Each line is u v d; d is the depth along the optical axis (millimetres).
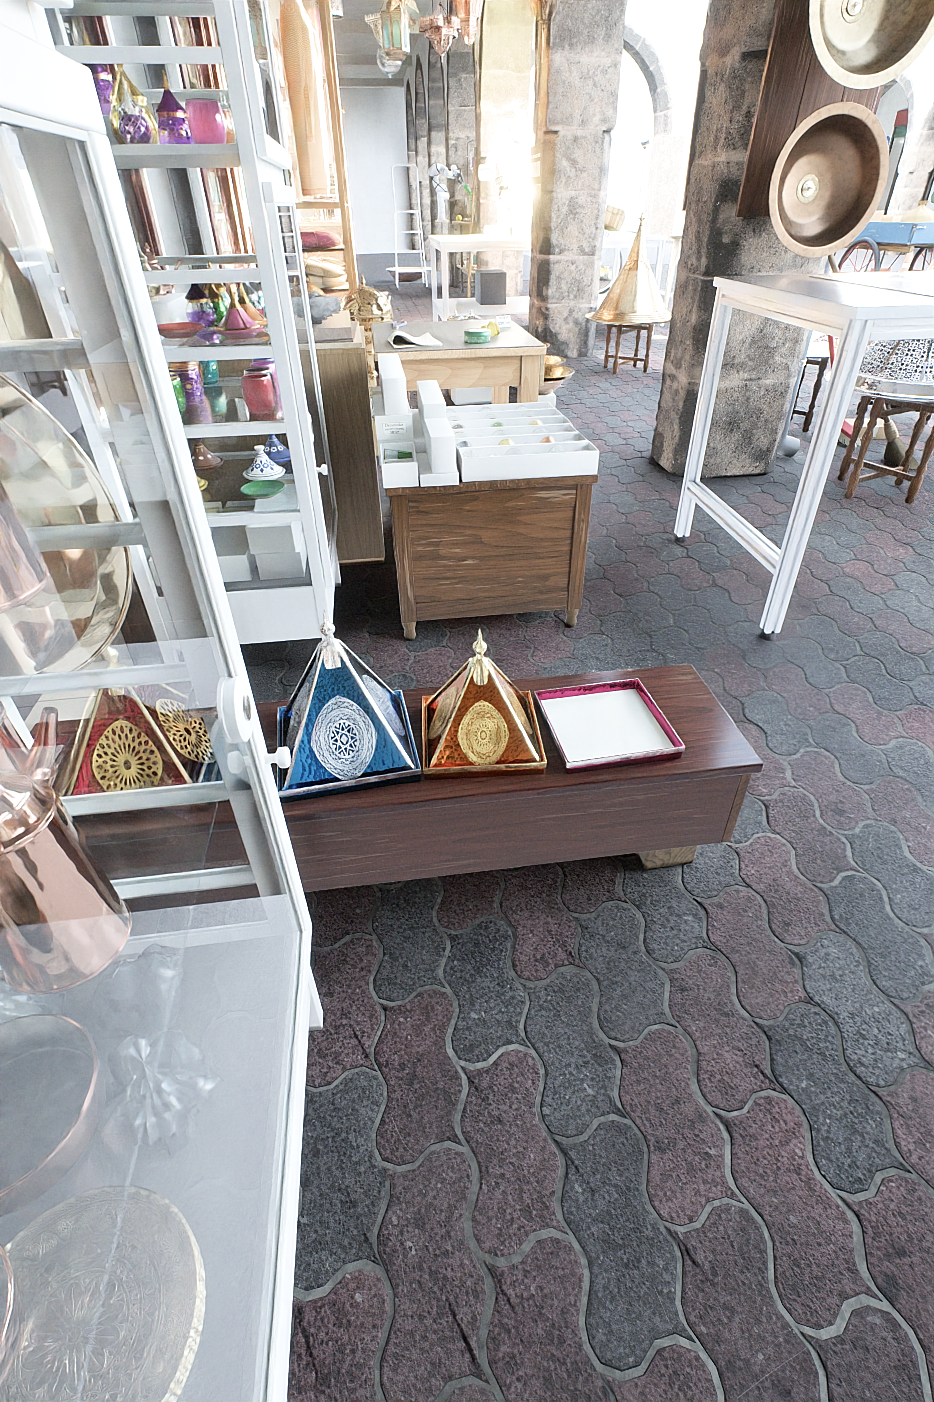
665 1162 866
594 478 1676
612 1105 923
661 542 2437
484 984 1067
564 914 1170
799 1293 761
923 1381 705
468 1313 751
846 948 1110
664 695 1177
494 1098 931
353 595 2138
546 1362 719
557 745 1042
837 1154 871
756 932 1136
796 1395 696
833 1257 787
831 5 2015
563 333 5242
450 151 9092
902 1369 711
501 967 1091
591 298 5124
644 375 4771
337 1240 806
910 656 1811
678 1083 944
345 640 1918
